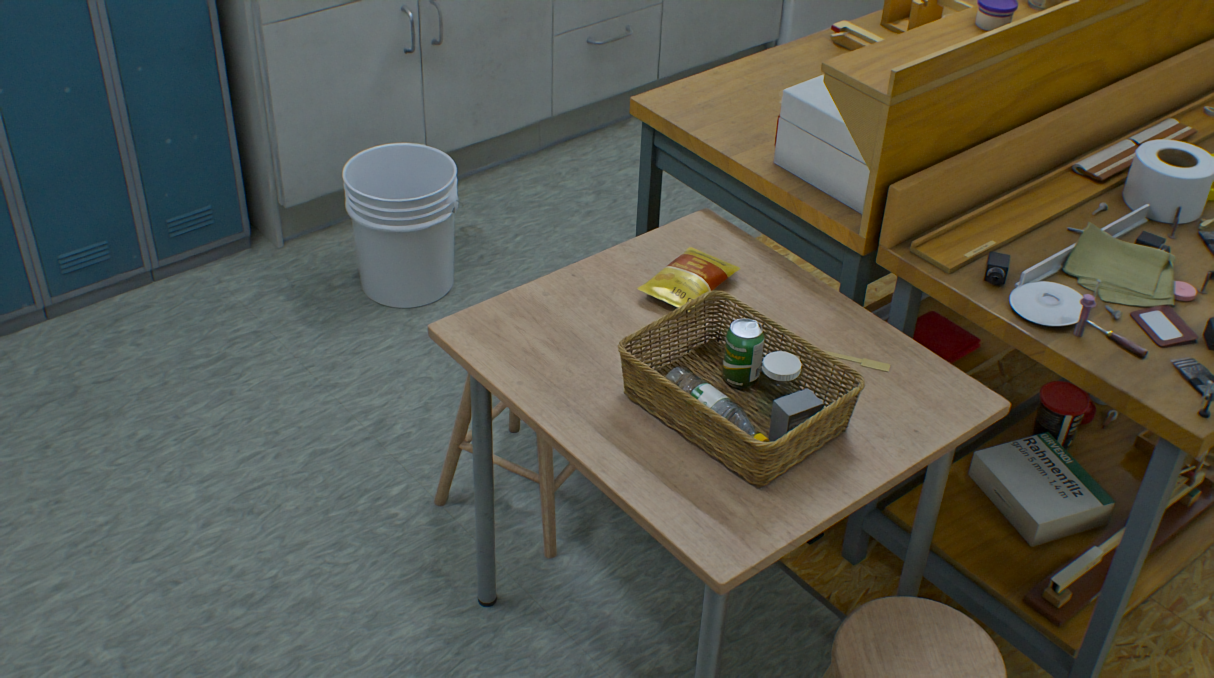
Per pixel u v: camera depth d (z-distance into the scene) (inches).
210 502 122.71
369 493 124.53
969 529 114.28
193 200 146.84
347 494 124.30
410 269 144.17
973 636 91.35
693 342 95.76
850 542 119.02
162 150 141.36
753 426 89.86
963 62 97.12
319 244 156.65
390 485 125.48
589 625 113.22
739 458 85.04
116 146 137.73
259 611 112.87
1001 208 104.72
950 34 102.09
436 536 120.58
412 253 142.91
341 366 139.06
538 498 124.97
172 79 138.06
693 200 168.02
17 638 109.53
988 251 100.27
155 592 114.01
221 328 143.24
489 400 100.86
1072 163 110.08
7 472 124.64
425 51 153.20
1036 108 107.45
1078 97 111.11
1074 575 106.29
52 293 141.34
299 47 142.22
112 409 132.22
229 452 128.08
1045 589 107.11
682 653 111.29
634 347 91.20
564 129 177.52
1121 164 109.87
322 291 149.32
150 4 132.53
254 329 143.35
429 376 138.39
